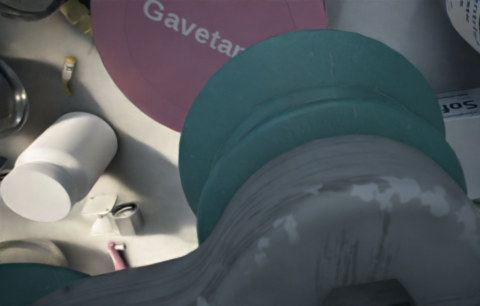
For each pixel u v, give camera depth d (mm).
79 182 338
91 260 485
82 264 488
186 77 213
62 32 348
